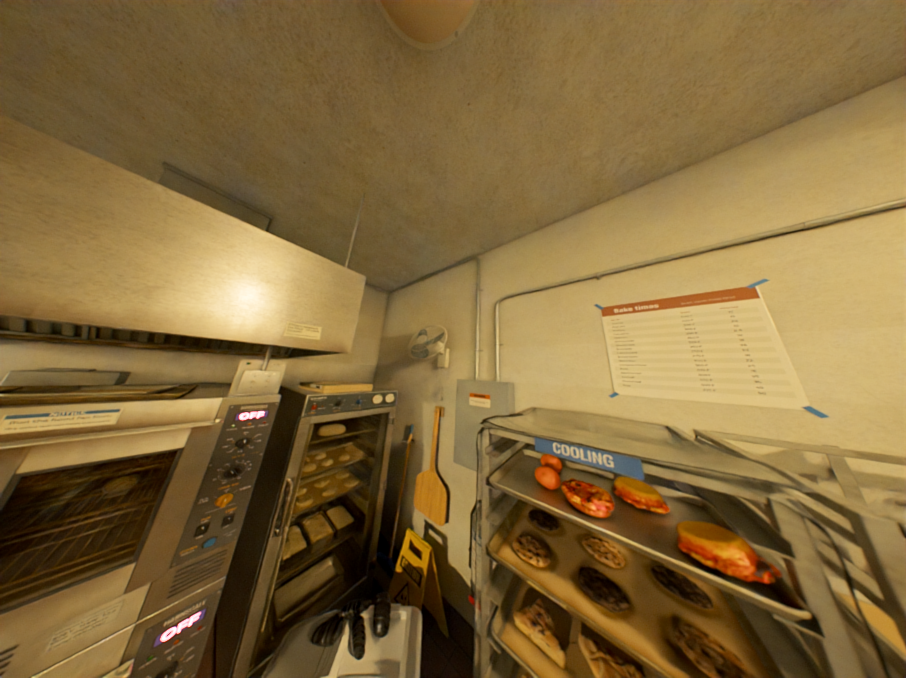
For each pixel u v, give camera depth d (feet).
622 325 3.098
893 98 2.128
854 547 1.689
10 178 1.252
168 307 1.659
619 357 3.018
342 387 4.083
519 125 2.681
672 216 3.064
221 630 3.040
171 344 3.764
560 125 2.663
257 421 2.507
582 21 1.883
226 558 2.172
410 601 3.294
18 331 2.773
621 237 3.435
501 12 1.854
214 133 2.926
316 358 6.026
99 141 3.100
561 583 1.381
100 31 2.059
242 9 1.897
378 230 4.798
